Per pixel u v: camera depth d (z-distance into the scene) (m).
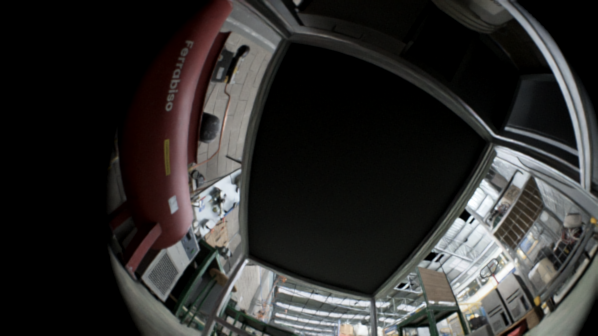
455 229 9.558
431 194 0.633
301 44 0.340
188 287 0.667
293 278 0.874
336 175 0.597
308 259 0.827
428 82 0.391
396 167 0.580
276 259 0.842
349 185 0.617
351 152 0.554
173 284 0.495
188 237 0.725
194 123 0.442
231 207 1.545
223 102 1.035
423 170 0.583
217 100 0.928
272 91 0.427
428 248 0.750
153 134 0.171
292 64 0.381
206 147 1.114
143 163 0.166
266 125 0.491
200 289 1.106
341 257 0.812
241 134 1.700
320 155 0.558
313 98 0.455
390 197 0.641
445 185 0.612
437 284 1.750
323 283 0.938
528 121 0.404
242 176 0.555
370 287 0.959
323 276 0.902
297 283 10.851
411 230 0.725
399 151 0.550
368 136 0.526
